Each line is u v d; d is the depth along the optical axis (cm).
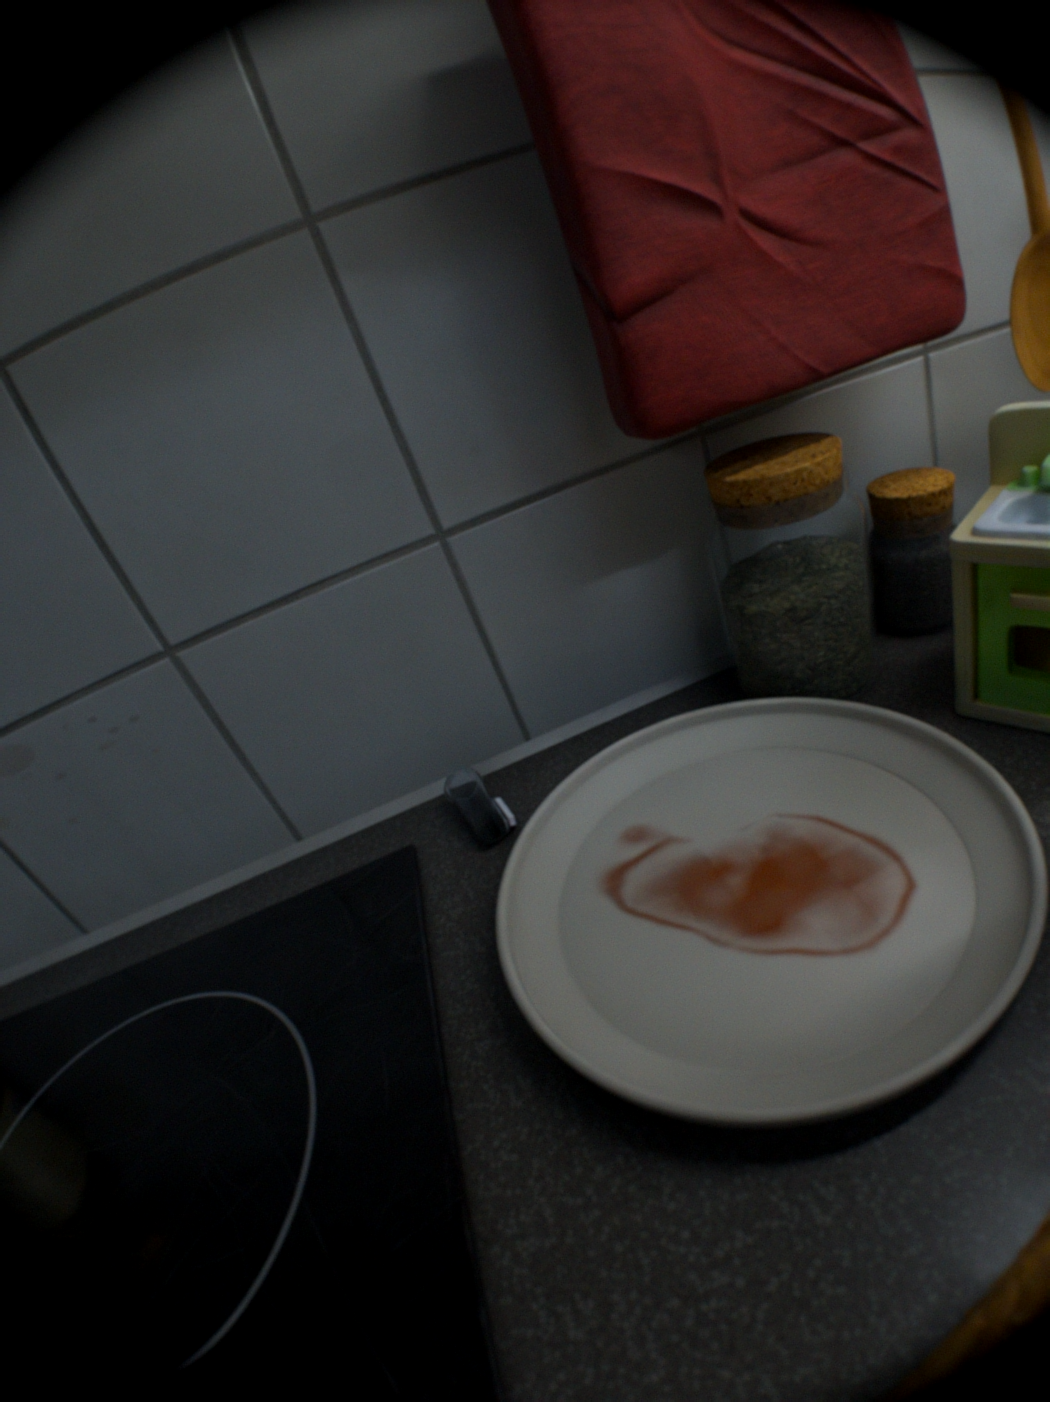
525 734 40.5
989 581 26.8
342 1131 22.9
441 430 31.7
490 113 26.1
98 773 34.3
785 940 24.0
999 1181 16.0
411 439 31.5
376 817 39.8
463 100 25.6
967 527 26.9
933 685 33.9
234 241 25.8
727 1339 15.1
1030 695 28.3
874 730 30.5
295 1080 25.4
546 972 25.7
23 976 37.6
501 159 27.1
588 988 25.0
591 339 31.6
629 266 23.8
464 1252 18.4
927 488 33.7
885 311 27.4
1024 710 28.9
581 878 29.8
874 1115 18.6
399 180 26.4
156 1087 26.9
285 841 39.2
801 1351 14.3
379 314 28.7
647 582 38.2
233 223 25.5
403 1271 18.3
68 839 35.4
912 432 38.4
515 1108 22.5
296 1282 18.7
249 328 27.5
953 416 38.7
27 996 35.8
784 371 27.3
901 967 21.6
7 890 35.6
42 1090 28.4
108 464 28.2
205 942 34.3
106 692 32.6
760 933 24.6
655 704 40.7
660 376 25.8
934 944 21.9
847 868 25.7
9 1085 29.2
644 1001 23.8
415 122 25.5
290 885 37.2
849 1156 18.0
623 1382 14.9
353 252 27.3
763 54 23.0
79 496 28.4
